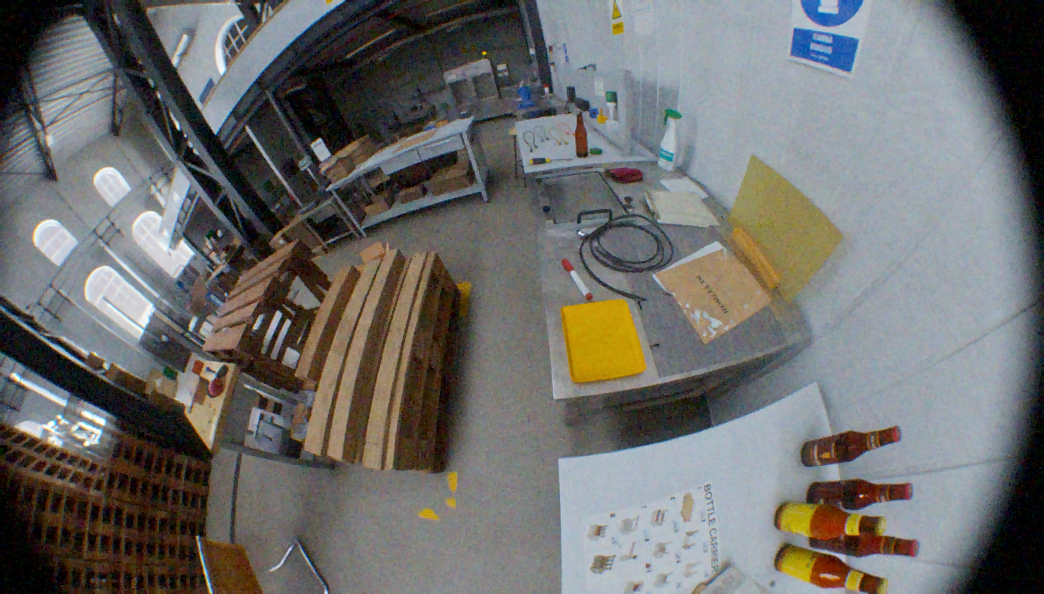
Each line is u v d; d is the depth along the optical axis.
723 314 0.406
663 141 0.715
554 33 1.714
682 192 0.638
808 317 0.314
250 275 1.203
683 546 0.207
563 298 0.542
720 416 0.732
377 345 1.070
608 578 0.213
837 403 0.187
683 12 0.287
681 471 0.292
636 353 0.422
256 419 1.231
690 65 0.444
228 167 1.849
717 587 0.122
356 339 1.009
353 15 1.437
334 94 4.484
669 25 0.390
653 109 0.838
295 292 2.551
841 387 0.183
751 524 0.171
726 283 0.443
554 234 0.679
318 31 1.474
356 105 5.009
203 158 1.349
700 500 0.247
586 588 0.210
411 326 1.088
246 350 0.740
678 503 0.260
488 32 3.717
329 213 2.343
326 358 1.085
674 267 0.509
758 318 0.373
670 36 0.430
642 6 0.425
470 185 2.386
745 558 0.134
